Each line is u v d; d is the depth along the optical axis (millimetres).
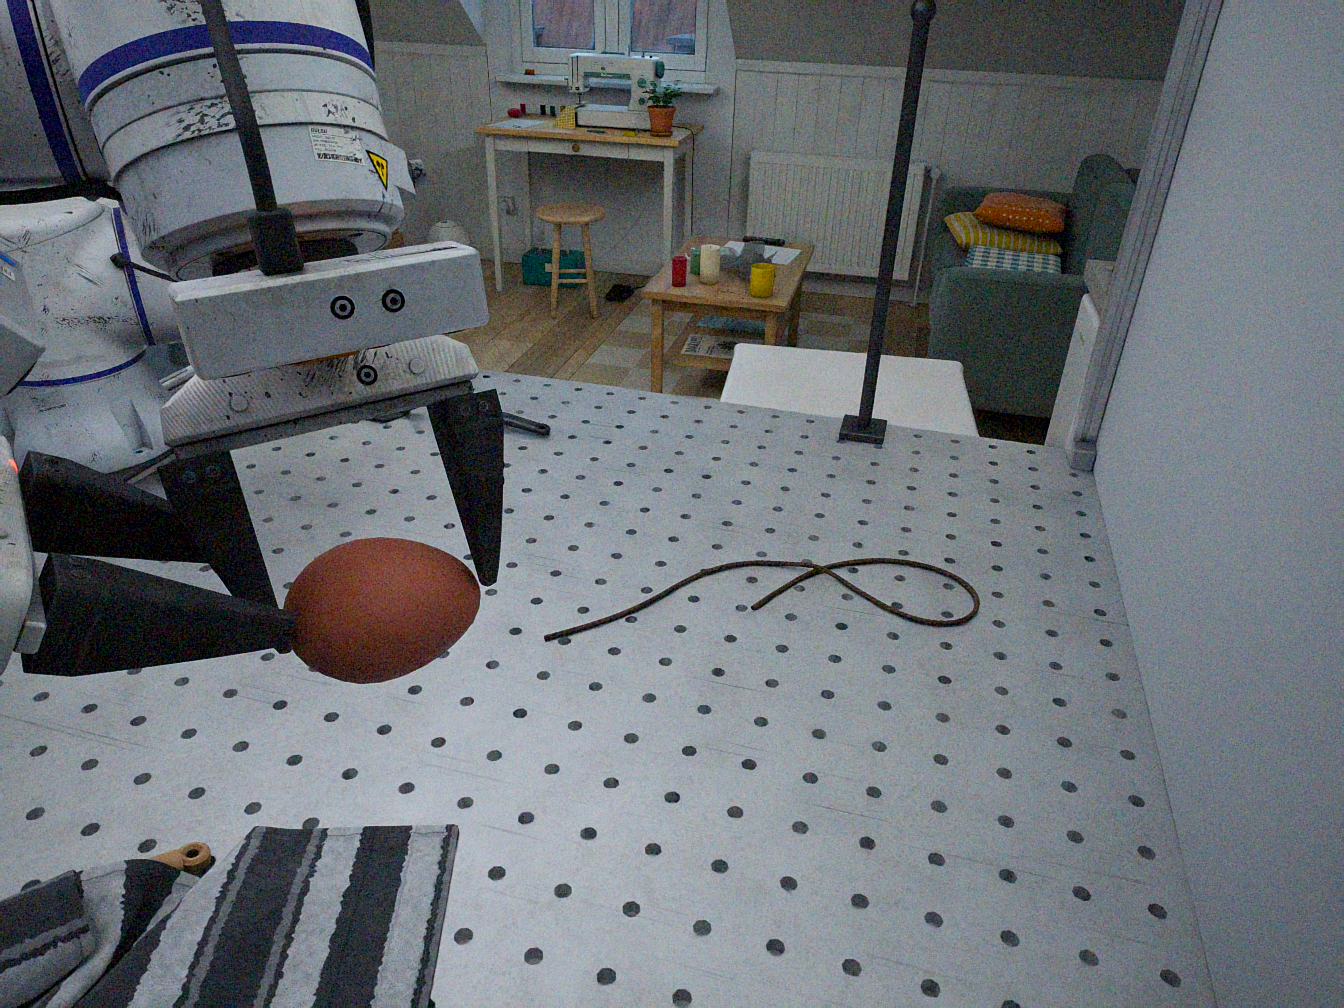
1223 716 647
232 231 308
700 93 4233
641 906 633
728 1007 573
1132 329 1112
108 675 819
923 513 1099
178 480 320
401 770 733
